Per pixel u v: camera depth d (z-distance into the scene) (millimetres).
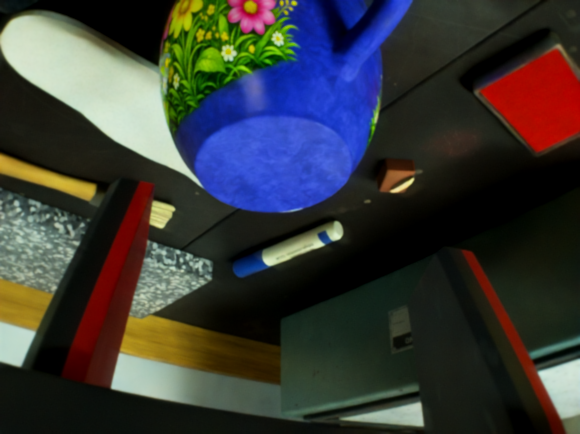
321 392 563
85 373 61
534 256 414
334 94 185
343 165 202
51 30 281
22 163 394
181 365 710
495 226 457
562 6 267
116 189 101
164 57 209
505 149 388
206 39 188
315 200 222
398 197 449
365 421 614
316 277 593
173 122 202
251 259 527
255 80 179
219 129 184
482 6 273
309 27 185
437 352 104
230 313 696
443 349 102
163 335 704
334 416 574
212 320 722
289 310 685
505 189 436
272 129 184
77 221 473
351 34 182
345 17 195
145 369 702
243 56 180
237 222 486
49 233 462
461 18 282
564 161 399
